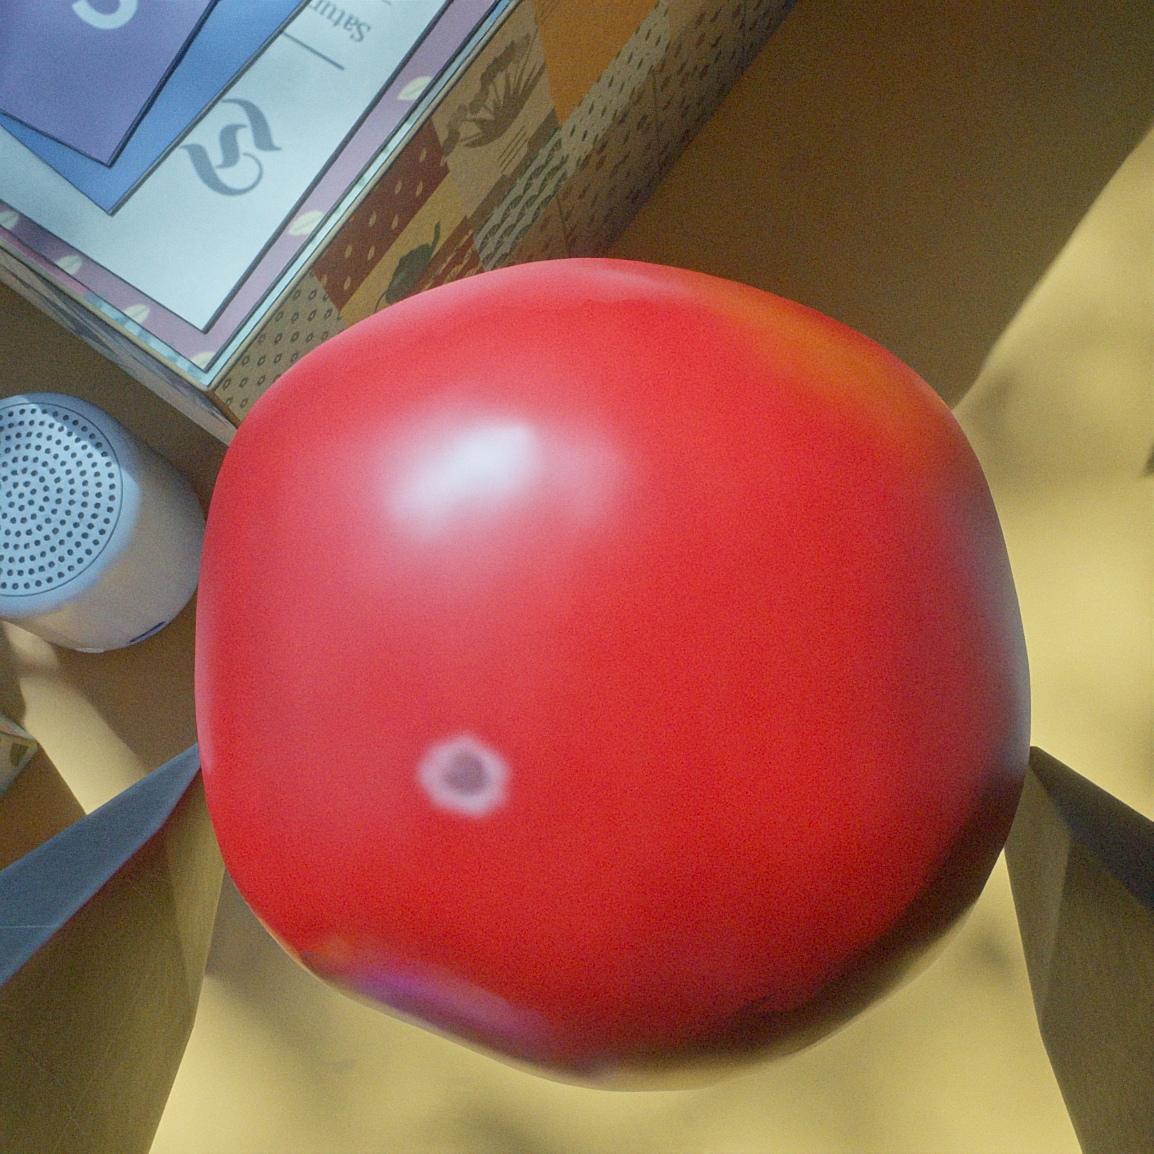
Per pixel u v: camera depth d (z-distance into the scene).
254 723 0.099
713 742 0.091
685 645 0.091
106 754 0.349
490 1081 0.327
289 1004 0.334
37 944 0.094
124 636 0.339
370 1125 0.327
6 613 0.310
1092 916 0.106
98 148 0.236
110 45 0.240
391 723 0.093
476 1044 0.103
